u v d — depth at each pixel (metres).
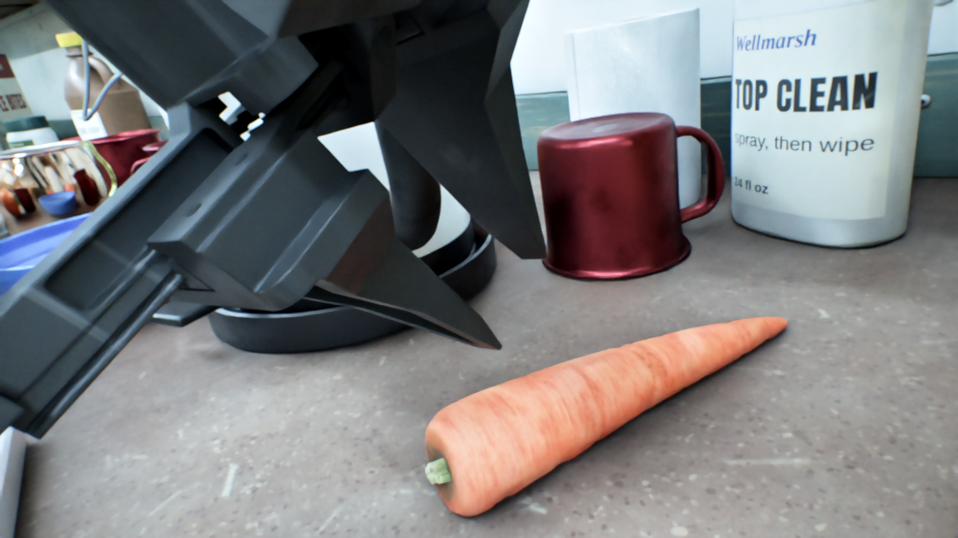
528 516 0.186
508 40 0.146
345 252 0.105
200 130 0.113
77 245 0.100
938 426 0.198
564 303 0.318
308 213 0.107
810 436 0.201
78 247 0.100
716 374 0.239
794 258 0.327
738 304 0.289
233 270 0.097
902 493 0.176
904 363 0.230
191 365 0.321
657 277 0.331
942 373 0.222
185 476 0.233
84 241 0.101
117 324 0.104
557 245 0.354
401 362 0.286
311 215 0.107
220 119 0.116
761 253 0.340
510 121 0.163
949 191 0.383
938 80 0.389
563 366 0.206
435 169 0.182
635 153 0.315
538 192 0.538
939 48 0.396
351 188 0.107
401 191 0.251
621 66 0.395
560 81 0.579
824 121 0.311
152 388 0.304
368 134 0.300
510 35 0.146
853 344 0.246
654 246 0.335
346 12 0.090
